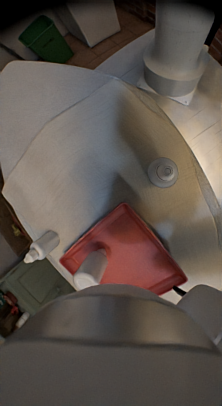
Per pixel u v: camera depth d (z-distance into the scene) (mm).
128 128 178
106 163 206
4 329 722
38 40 277
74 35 431
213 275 263
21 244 1253
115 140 188
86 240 245
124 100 158
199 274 266
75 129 185
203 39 60
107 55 571
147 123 171
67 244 278
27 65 118
